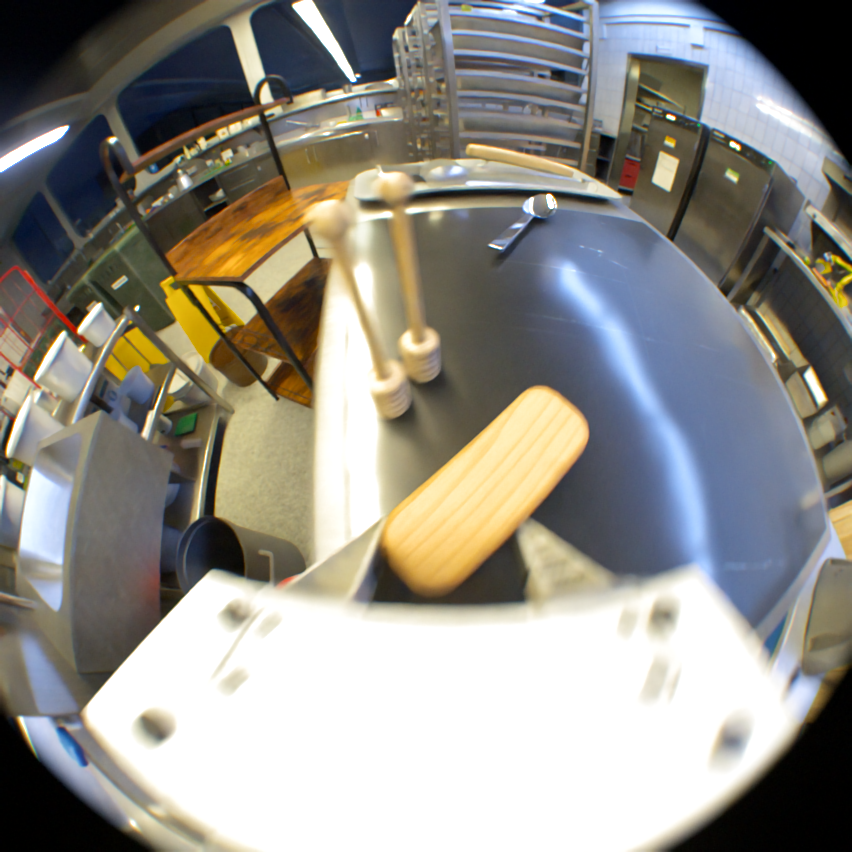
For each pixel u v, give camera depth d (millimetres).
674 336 161
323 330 195
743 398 125
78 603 113
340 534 127
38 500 206
